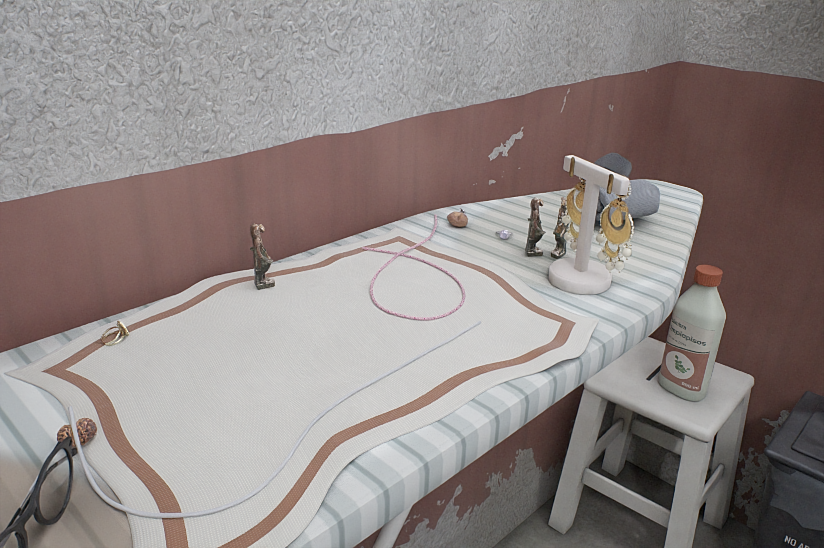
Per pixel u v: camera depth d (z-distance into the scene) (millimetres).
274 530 434
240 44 708
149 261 715
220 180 743
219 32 688
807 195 1301
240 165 754
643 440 1735
